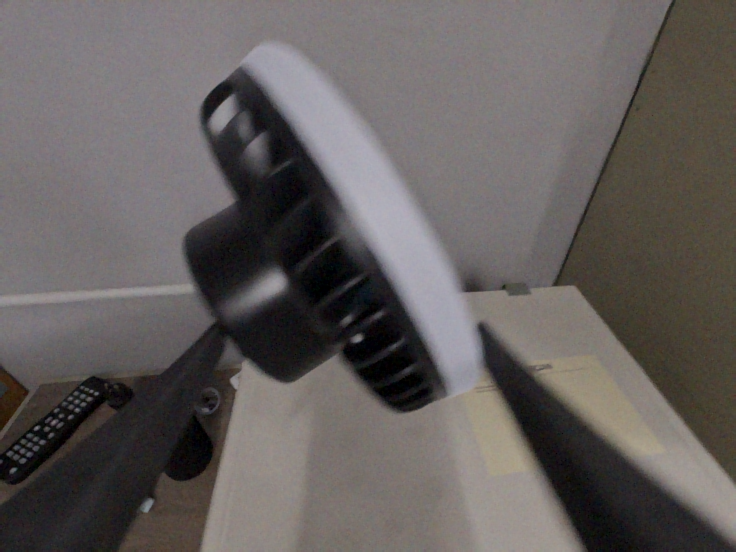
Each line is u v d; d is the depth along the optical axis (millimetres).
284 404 334
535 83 466
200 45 412
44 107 440
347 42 421
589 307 421
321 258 96
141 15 391
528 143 517
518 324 404
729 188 368
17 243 556
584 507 73
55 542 59
